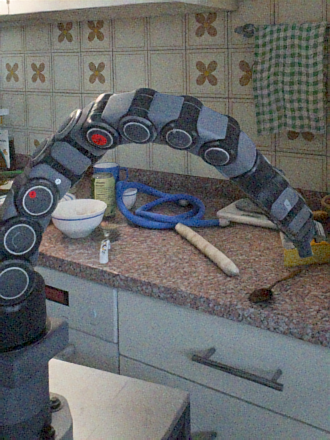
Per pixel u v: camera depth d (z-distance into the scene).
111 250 1.129
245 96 1.507
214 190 1.557
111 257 1.089
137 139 0.667
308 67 1.331
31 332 0.698
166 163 1.670
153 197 1.549
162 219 1.260
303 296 0.899
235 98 1.524
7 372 0.657
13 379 0.655
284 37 1.365
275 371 0.864
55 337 0.728
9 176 1.874
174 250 1.123
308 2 1.391
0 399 0.683
